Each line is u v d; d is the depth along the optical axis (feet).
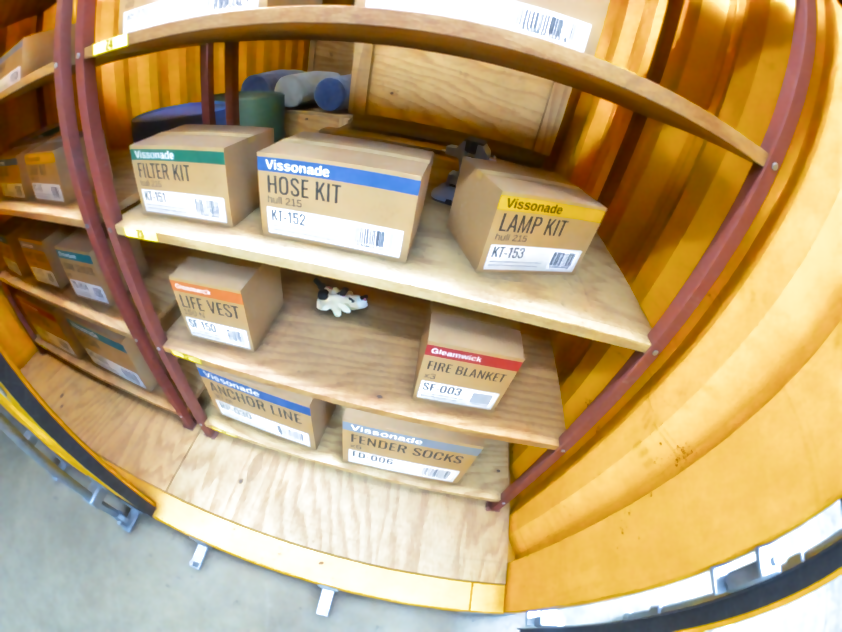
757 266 1.152
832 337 0.679
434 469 3.206
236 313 2.367
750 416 1.057
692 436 1.471
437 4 0.980
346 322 3.092
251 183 1.898
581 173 3.894
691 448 1.472
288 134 7.695
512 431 2.491
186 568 2.748
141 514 3.017
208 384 3.084
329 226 1.731
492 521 3.420
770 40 0.785
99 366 3.503
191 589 2.591
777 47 0.767
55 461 3.000
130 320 2.349
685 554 1.121
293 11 0.914
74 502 2.749
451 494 3.362
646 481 1.756
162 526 3.007
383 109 3.811
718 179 1.467
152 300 2.853
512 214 1.638
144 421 3.473
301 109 7.548
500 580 2.918
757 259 1.165
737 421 1.209
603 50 3.389
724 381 1.298
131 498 2.380
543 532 2.759
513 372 2.262
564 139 4.544
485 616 2.956
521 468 3.762
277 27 1.103
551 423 2.595
